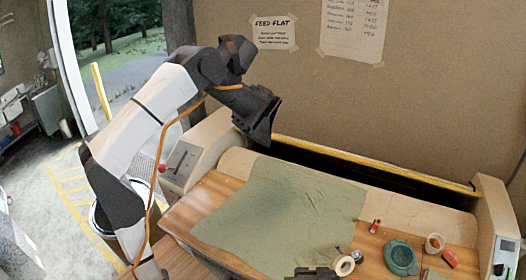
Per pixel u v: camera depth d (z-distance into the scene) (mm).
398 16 606
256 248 583
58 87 2691
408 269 459
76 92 2542
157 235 1085
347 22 707
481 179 596
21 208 1581
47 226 1483
